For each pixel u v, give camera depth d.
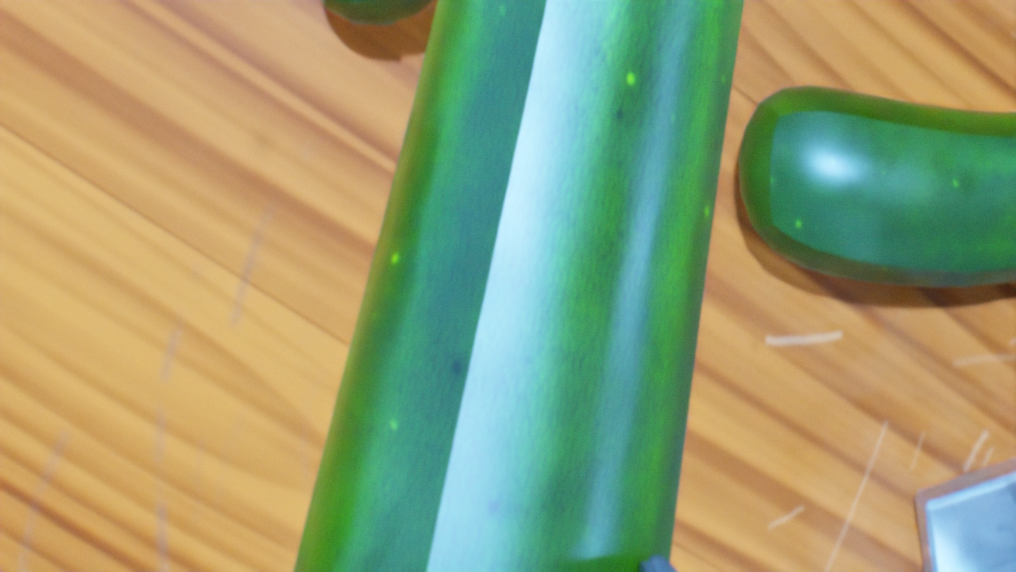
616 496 0.136
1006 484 0.374
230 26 0.323
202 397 0.321
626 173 0.142
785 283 0.367
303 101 0.328
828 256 0.330
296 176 0.328
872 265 0.333
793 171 0.324
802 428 0.368
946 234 0.332
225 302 0.323
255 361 0.325
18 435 0.308
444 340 0.133
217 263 0.322
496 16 0.142
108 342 0.315
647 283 0.143
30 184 0.309
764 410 0.365
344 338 0.331
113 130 0.315
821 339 0.370
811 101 0.333
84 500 0.313
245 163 0.324
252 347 0.325
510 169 0.137
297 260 0.328
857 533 0.374
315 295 0.329
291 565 0.328
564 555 0.130
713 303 0.360
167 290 0.319
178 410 0.320
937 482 0.381
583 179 0.139
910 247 0.331
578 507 0.132
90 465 0.313
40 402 0.310
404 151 0.150
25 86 0.309
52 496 0.311
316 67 0.329
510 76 0.140
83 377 0.313
